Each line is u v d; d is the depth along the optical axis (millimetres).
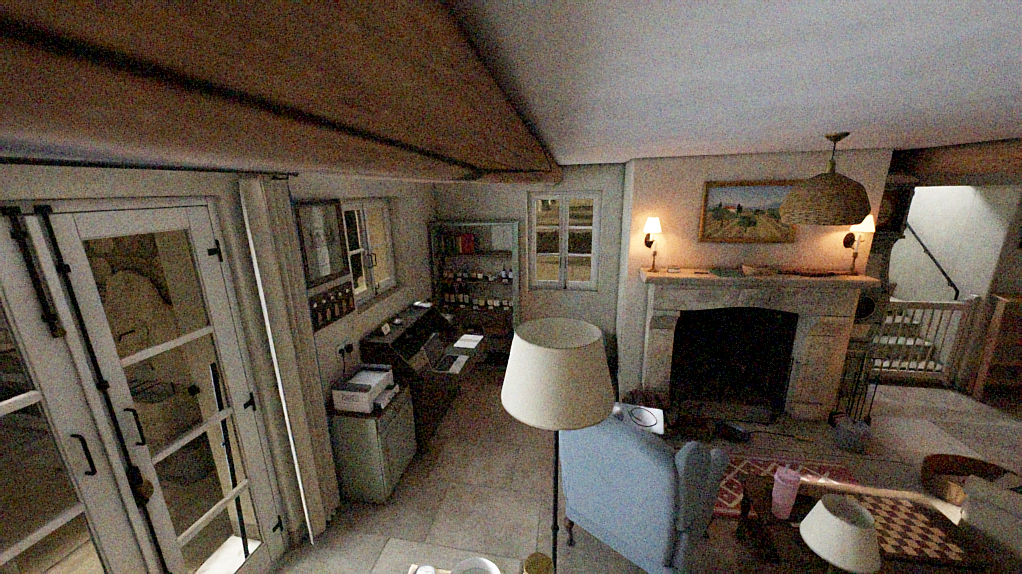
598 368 1285
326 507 2448
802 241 3269
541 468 2977
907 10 539
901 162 3285
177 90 177
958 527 1903
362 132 323
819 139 2233
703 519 1981
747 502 2261
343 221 2739
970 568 1697
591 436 1861
